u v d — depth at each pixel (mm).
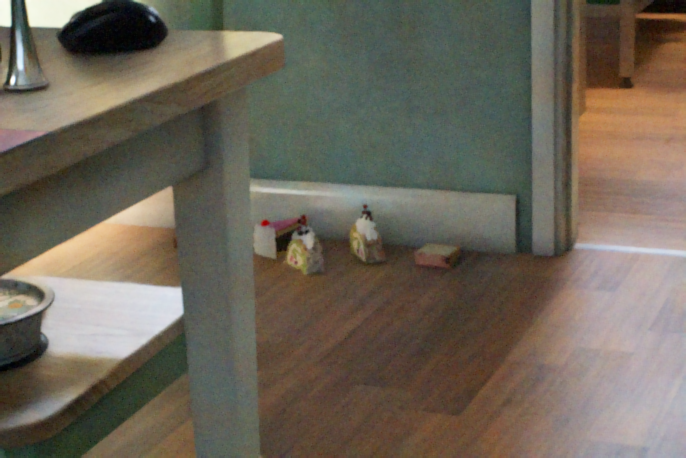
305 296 3048
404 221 3331
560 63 3129
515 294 3013
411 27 3225
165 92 1178
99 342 1516
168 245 3413
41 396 1389
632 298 2965
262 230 3295
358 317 2920
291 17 3316
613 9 4800
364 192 3350
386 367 2671
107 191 1206
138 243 3436
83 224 1177
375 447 2359
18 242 1098
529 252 3263
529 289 3038
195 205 1377
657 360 2656
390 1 3226
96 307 1616
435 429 2414
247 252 1415
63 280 1708
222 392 1422
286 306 2995
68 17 3512
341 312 2950
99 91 1164
